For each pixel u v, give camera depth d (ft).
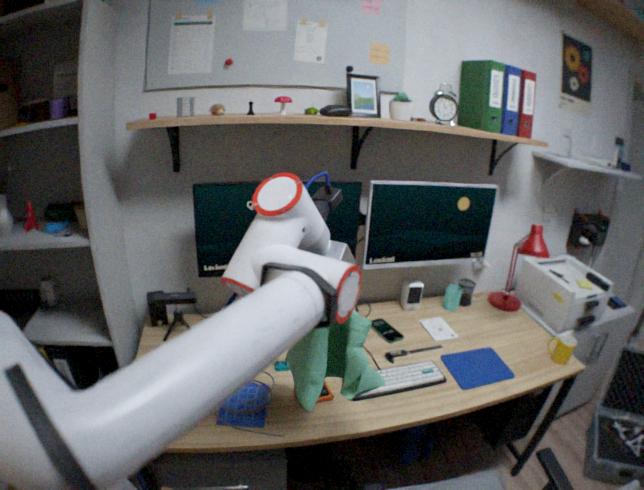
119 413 0.769
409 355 4.209
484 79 3.852
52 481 0.586
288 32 3.759
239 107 4.035
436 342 4.442
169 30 3.467
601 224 5.612
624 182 8.009
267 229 1.797
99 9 2.665
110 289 3.657
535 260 5.319
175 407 0.882
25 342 0.915
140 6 3.294
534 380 3.674
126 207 4.180
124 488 1.302
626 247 8.068
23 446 0.575
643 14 4.029
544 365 3.907
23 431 0.593
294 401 3.489
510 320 4.884
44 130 3.501
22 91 3.227
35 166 3.628
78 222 3.710
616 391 5.031
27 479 0.561
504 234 5.478
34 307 4.062
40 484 0.573
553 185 5.348
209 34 3.586
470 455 5.328
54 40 3.108
